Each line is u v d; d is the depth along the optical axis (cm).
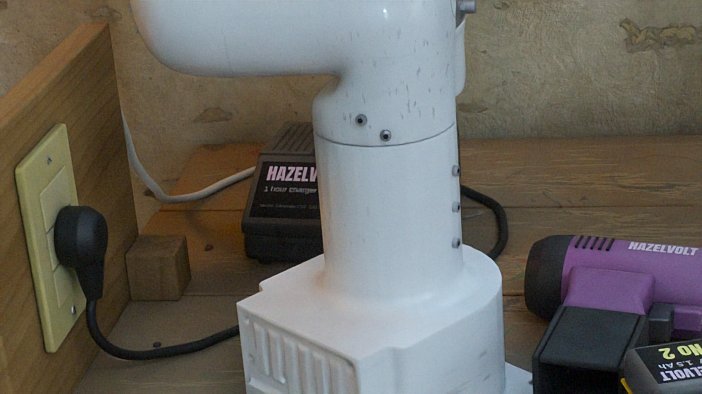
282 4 74.5
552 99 124.7
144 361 93.6
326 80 127.1
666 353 73.3
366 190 78.1
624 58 122.3
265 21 74.9
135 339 96.4
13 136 81.2
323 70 77.2
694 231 105.2
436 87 76.7
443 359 79.3
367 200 78.3
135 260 100.3
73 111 90.8
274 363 82.2
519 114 125.6
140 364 93.2
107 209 97.0
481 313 80.7
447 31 76.3
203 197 117.4
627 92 123.4
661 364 72.3
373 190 78.0
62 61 90.2
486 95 125.4
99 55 95.7
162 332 97.1
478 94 125.5
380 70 75.3
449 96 78.1
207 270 105.4
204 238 110.7
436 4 75.1
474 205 112.6
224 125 130.2
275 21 74.8
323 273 85.4
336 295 82.1
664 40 121.2
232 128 130.2
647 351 73.6
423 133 77.2
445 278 81.2
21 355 82.1
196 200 117.8
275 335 81.3
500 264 102.7
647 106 123.6
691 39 120.8
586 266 90.2
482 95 125.5
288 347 80.6
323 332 79.3
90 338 93.5
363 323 79.9
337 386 78.2
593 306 85.3
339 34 74.8
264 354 82.7
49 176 84.8
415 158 77.5
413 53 75.1
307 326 80.1
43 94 85.8
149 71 129.2
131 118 131.3
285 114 128.9
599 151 120.9
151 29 76.6
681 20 120.3
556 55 123.1
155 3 75.6
